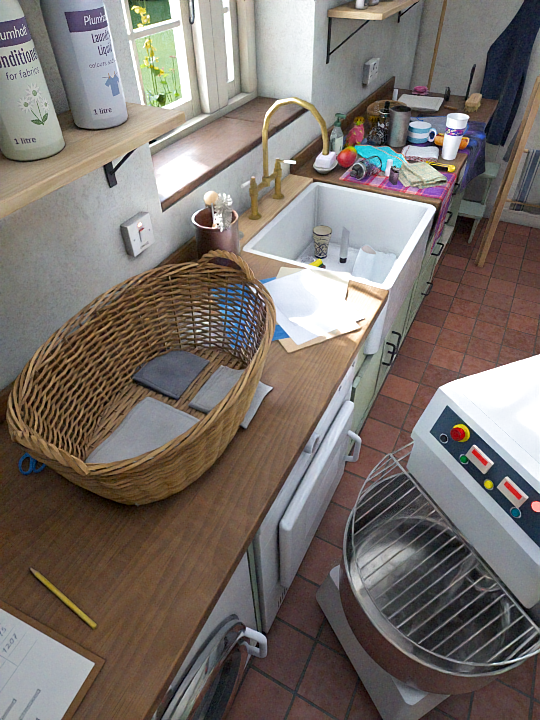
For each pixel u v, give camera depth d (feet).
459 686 3.558
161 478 2.556
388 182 6.142
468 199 11.263
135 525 2.779
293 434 3.240
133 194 3.883
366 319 4.126
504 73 9.561
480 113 8.102
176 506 2.863
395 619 4.288
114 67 2.676
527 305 9.071
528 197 8.710
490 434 3.015
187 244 4.712
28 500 2.908
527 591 3.019
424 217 5.518
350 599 3.891
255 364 2.719
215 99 5.785
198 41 5.272
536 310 8.956
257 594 4.157
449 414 3.251
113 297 3.292
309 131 6.568
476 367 7.883
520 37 8.987
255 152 5.430
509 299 9.217
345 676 4.754
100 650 2.313
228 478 2.998
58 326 3.611
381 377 6.710
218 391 3.451
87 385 3.214
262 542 3.497
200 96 5.690
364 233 6.327
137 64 4.742
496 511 3.020
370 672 4.376
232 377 3.531
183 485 2.859
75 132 2.779
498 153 10.611
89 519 2.811
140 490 2.607
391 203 5.888
